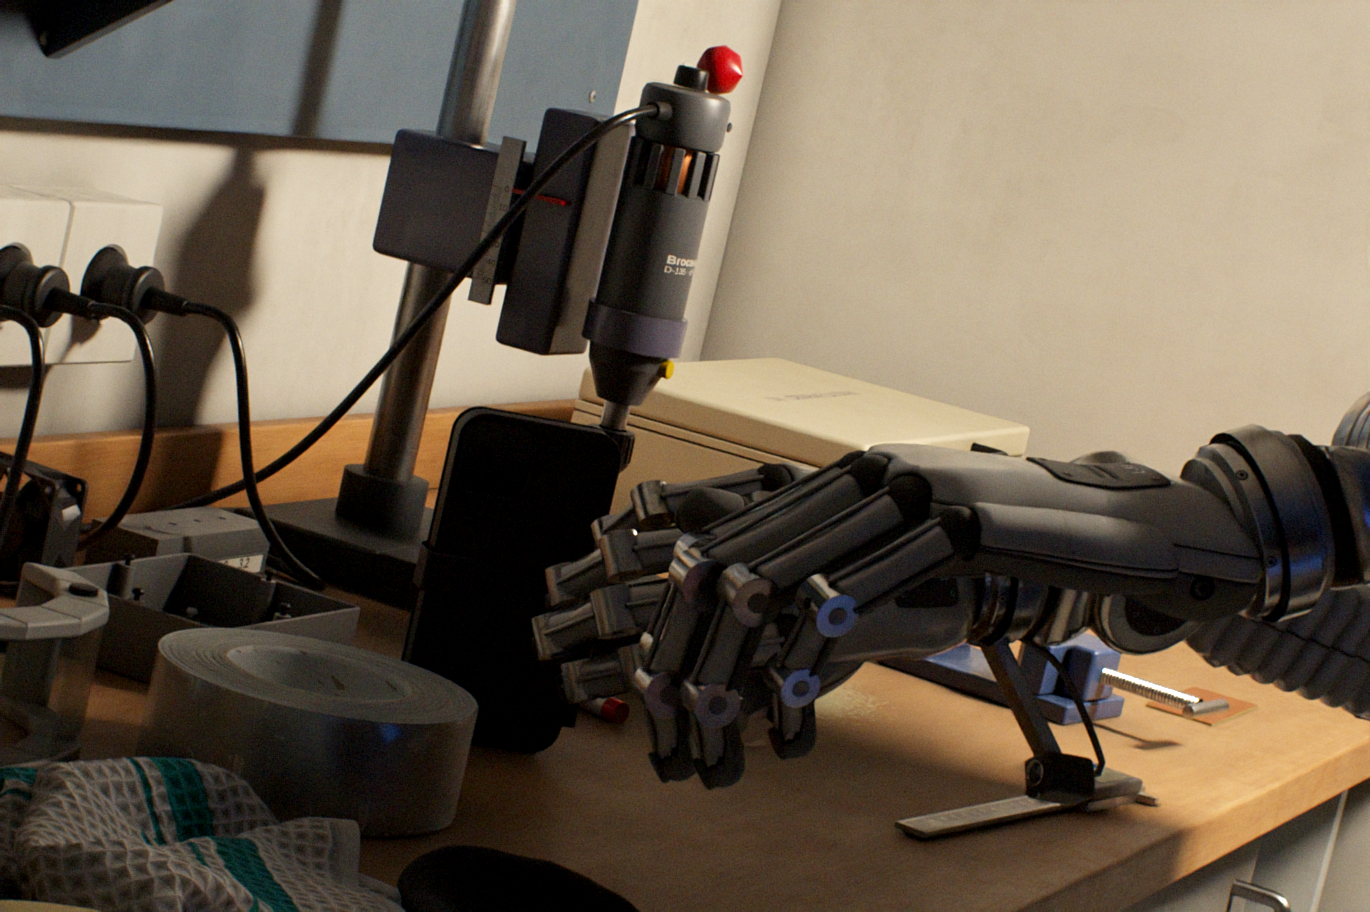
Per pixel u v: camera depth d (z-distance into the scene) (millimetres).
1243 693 2194
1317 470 1187
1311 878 2427
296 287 2081
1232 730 2069
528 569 1619
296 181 2049
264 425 2061
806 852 1572
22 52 1723
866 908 1502
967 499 1147
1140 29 2497
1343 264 2448
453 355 2283
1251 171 2470
